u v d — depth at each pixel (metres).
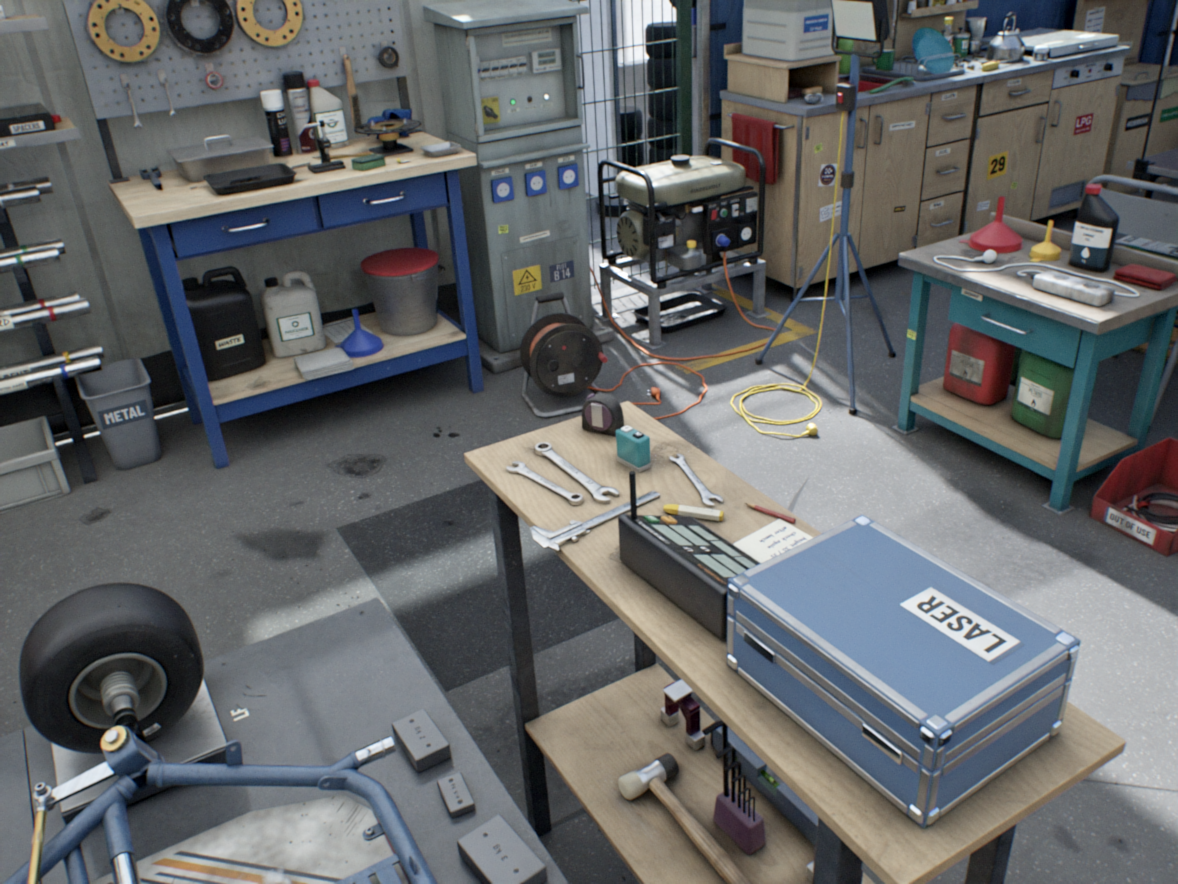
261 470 3.384
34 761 1.659
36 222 3.326
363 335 3.582
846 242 3.490
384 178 3.244
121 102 3.217
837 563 1.159
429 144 3.538
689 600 1.274
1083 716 1.104
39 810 1.340
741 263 4.643
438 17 3.513
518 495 1.570
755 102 4.218
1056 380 2.926
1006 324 2.884
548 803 1.989
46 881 1.451
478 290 3.999
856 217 4.365
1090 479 3.063
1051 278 2.747
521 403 3.722
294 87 3.395
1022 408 3.068
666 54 6.061
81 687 1.568
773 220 4.354
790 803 1.615
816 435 3.392
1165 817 1.978
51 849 1.325
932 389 3.338
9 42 3.094
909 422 3.362
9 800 1.588
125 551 2.998
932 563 1.149
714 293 4.602
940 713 0.945
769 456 3.286
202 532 3.067
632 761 1.765
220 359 3.420
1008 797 1.014
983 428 3.090
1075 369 2.728
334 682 1.788
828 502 3.028
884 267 4.782
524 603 1.744
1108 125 5.005
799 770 1.059
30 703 1.481
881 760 1.007
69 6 3.046
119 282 3.524
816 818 1.580
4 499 3.219
